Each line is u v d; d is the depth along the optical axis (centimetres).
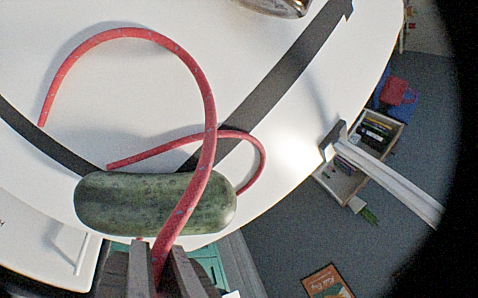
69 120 7.8
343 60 10.5
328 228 72.6
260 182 15.5
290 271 68.8
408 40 51.7
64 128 7.9
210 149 5.4
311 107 12.0
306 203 103.5
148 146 10.1
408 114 48.7
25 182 8.9
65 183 10.0
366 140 76.8
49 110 6.9
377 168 8.6
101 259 22.0
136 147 9.9
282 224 107.8
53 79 6.0
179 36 7.4
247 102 10.1
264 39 8.3
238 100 9.9
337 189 85.6
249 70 9.1
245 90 9.7
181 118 9.6
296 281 58.6
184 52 7.0
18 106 6.1
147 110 8.9
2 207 9.2
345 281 33.0
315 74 10.4
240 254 104.7
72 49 6.1
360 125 84.2
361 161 10.5
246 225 136.8
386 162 59.4
